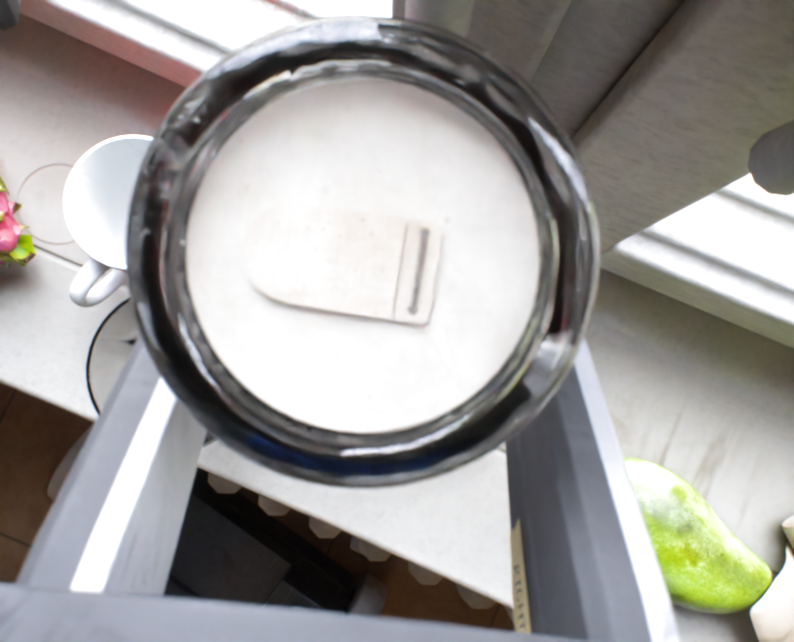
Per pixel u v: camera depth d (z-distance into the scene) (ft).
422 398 0.301
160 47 1.558
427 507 1.821
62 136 1.881
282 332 0.299
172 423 0.327
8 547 4.814
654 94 0.851
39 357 1.844
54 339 1.847
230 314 0.298
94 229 1.692
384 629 0.218
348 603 4.679
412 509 1.821
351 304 0.294
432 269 0.291
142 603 0.215
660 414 1.838
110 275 1.748
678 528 1.631
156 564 0.335
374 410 0.302
